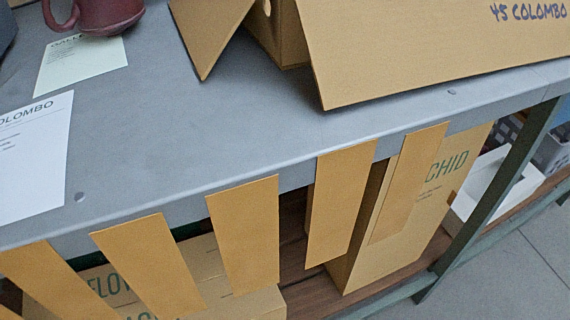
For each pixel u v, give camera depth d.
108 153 0.219
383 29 0.251
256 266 0.286
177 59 0.313
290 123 0.241
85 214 0.181
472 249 0.895
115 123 0.243
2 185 0.194
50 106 0.262
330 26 0.237
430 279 0.836
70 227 0.175
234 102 0.260
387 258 0.735
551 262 1.038
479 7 0.287
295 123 0.241
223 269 0.733
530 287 0.976
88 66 0.312
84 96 0.272
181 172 0.207
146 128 0.238
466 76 0.282
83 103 0.264
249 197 0.218
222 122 0.242
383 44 0.252
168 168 0.209
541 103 0.451
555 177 1.067
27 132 0.237
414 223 0.659
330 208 0.269
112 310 0.246
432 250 0.878
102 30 0.326
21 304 0.719
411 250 0.775
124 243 0.199
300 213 0.973
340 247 0.329
